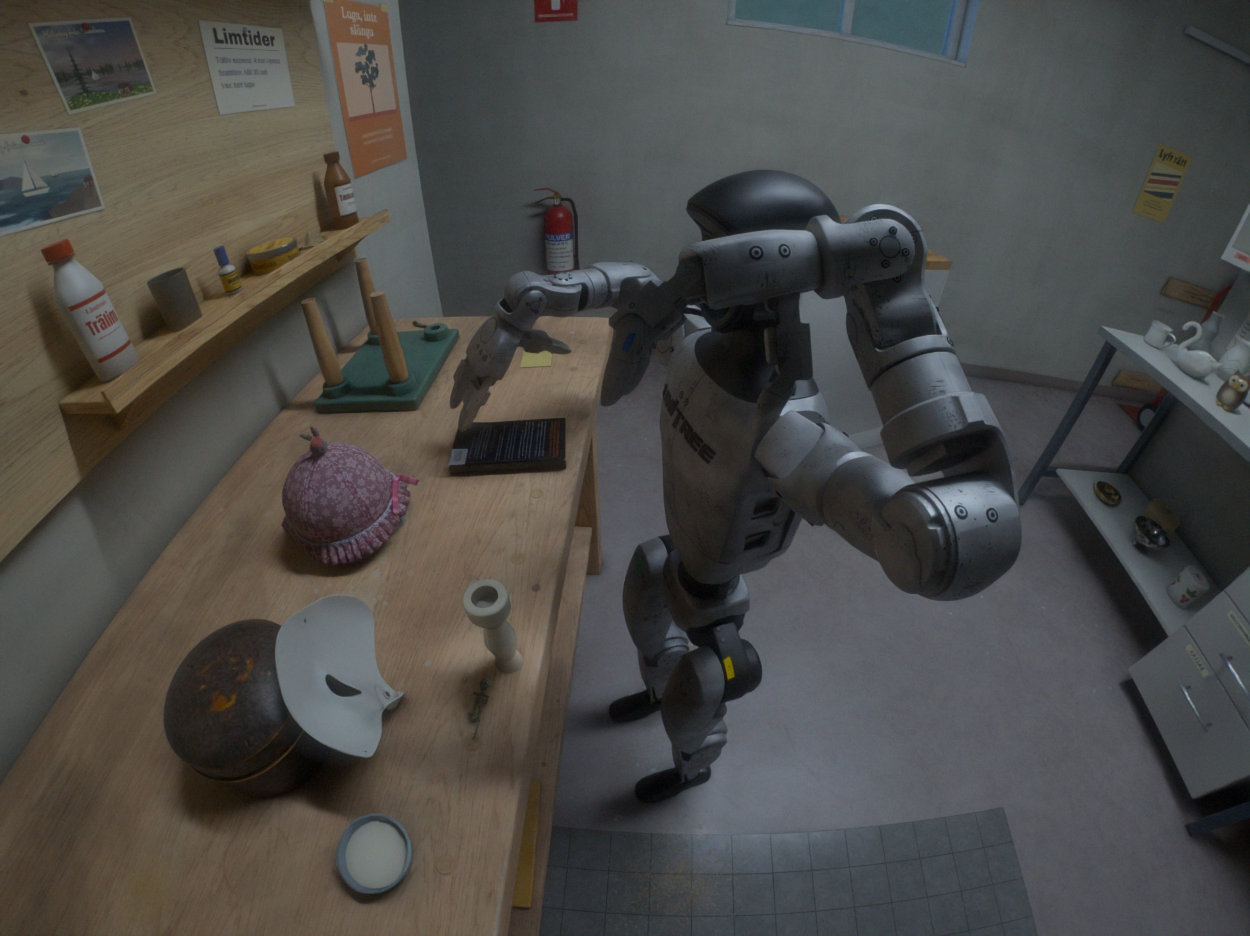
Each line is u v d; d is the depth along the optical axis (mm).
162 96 448
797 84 1920
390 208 1175
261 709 342
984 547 230
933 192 2188
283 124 699
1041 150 1939
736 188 366
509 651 473
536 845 844
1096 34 1503
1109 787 1045
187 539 602
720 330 453
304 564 588
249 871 314
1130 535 1524
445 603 562
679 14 1744
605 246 2530
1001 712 1273
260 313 750
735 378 476
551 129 2120
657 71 1925
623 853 1029
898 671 1405
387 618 540
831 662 1438
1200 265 2145
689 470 529
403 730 442
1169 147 1759
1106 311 2474
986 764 1156
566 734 1260
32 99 291
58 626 405
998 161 2022
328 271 935
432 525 654
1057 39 1565
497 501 694
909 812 1080
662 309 275
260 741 329
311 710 368
